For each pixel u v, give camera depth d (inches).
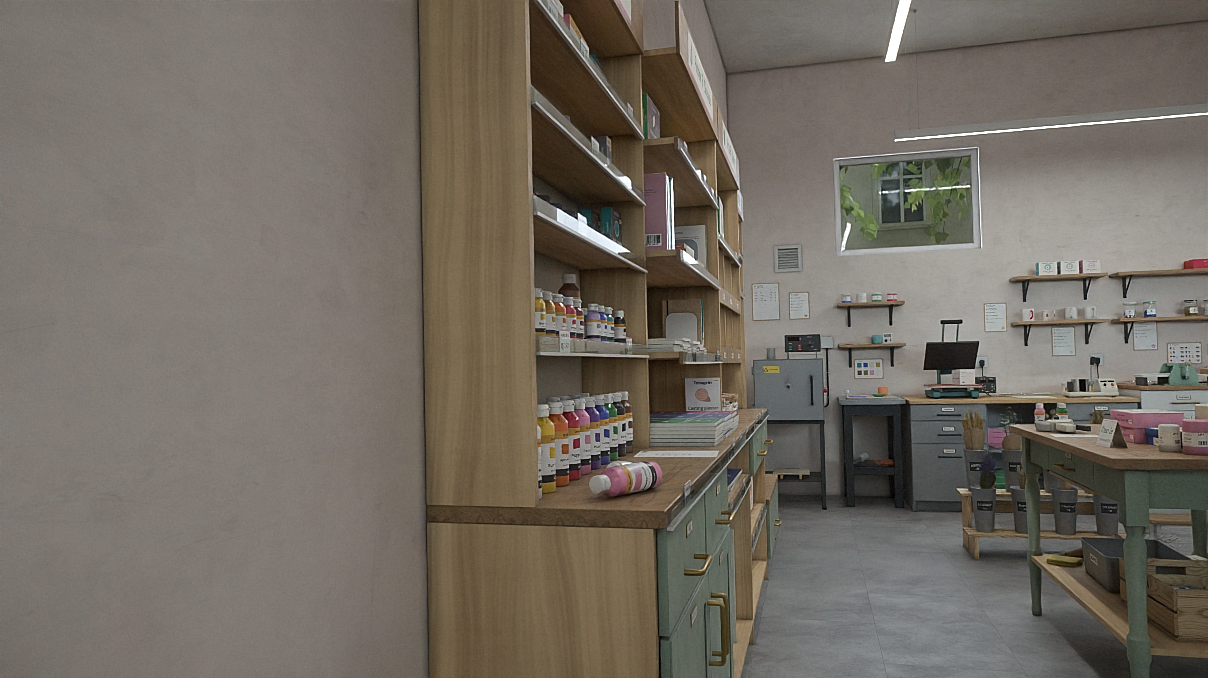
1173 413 106.22
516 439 54.52
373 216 50.52
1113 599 111.38
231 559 37.49
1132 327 243.27
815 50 256.66
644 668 52.03
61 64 29.64
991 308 253.00
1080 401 221.51
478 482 55.15
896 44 159.60
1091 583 119.43
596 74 71.92
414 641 54.11
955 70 257.14
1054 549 183.77
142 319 32.90
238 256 38.51
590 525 53.13
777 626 134.37
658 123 100.84
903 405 251.12
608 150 86.07
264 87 40.70
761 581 147.66
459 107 56.04
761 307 270.76
